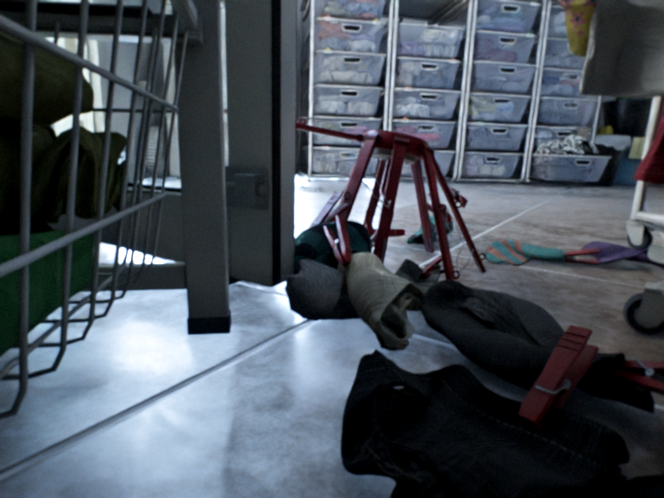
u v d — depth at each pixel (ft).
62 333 0.470
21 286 0.366
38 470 0.639
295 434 0.745
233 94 1.276
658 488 0.615
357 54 6.657
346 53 6.627
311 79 6.706
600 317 1.332
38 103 0.545
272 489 0.621
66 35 0.891
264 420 0.782
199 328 1.130
